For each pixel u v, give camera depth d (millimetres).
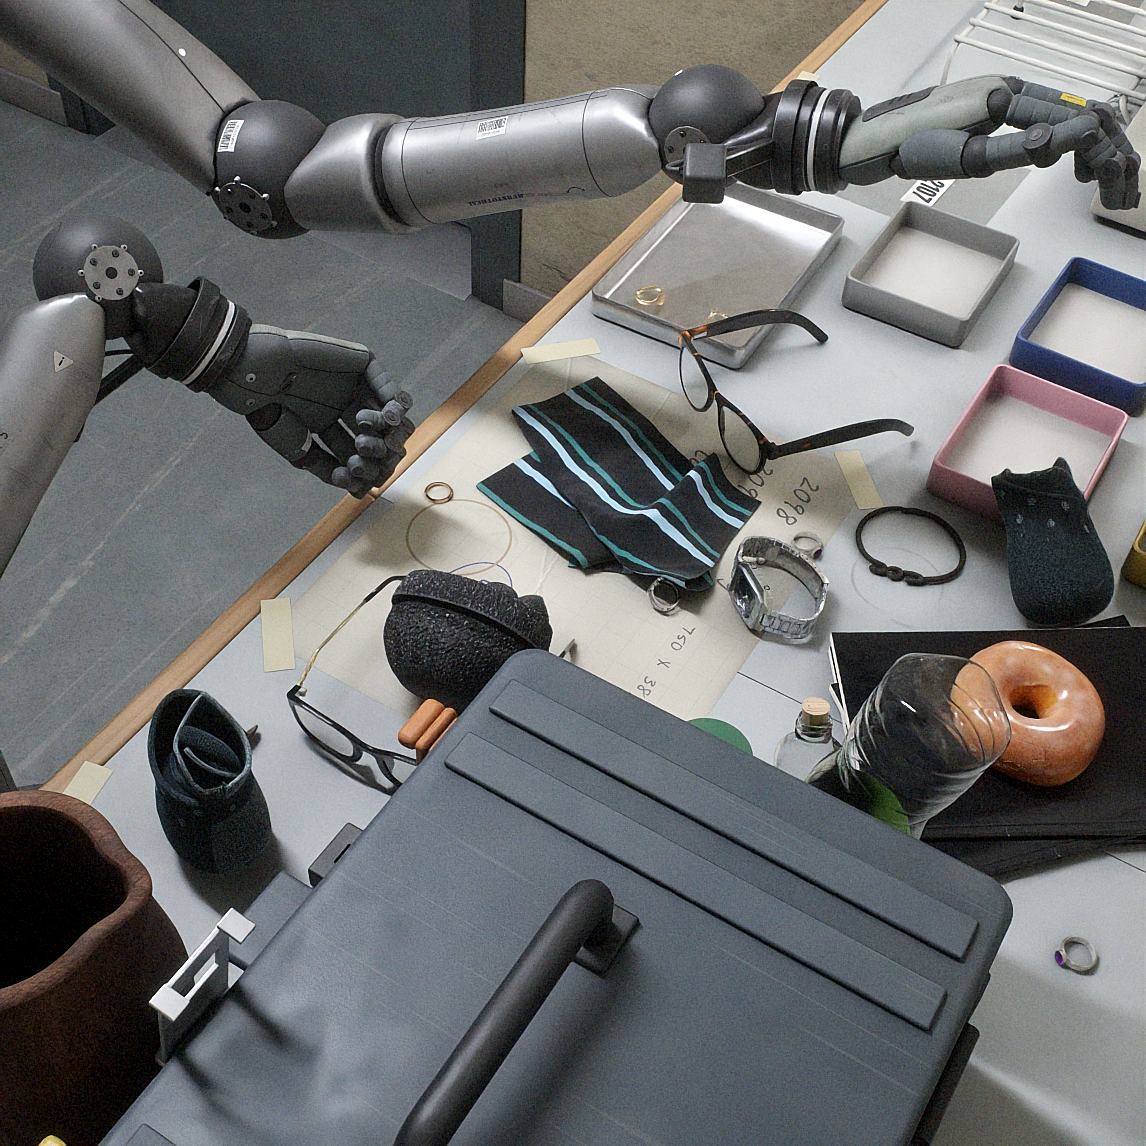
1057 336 1177
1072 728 855
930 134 802
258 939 649
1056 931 823
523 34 2210
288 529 2235
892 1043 608
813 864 659
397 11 2521
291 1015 604
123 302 841
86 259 827
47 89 2905
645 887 652
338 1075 588
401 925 634
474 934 632
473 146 935
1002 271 1199
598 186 911
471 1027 561
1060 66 1484
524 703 712
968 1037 658
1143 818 858
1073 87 1457
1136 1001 796
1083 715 862
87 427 2365
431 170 951
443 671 840
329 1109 578
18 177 2825
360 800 860
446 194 957
